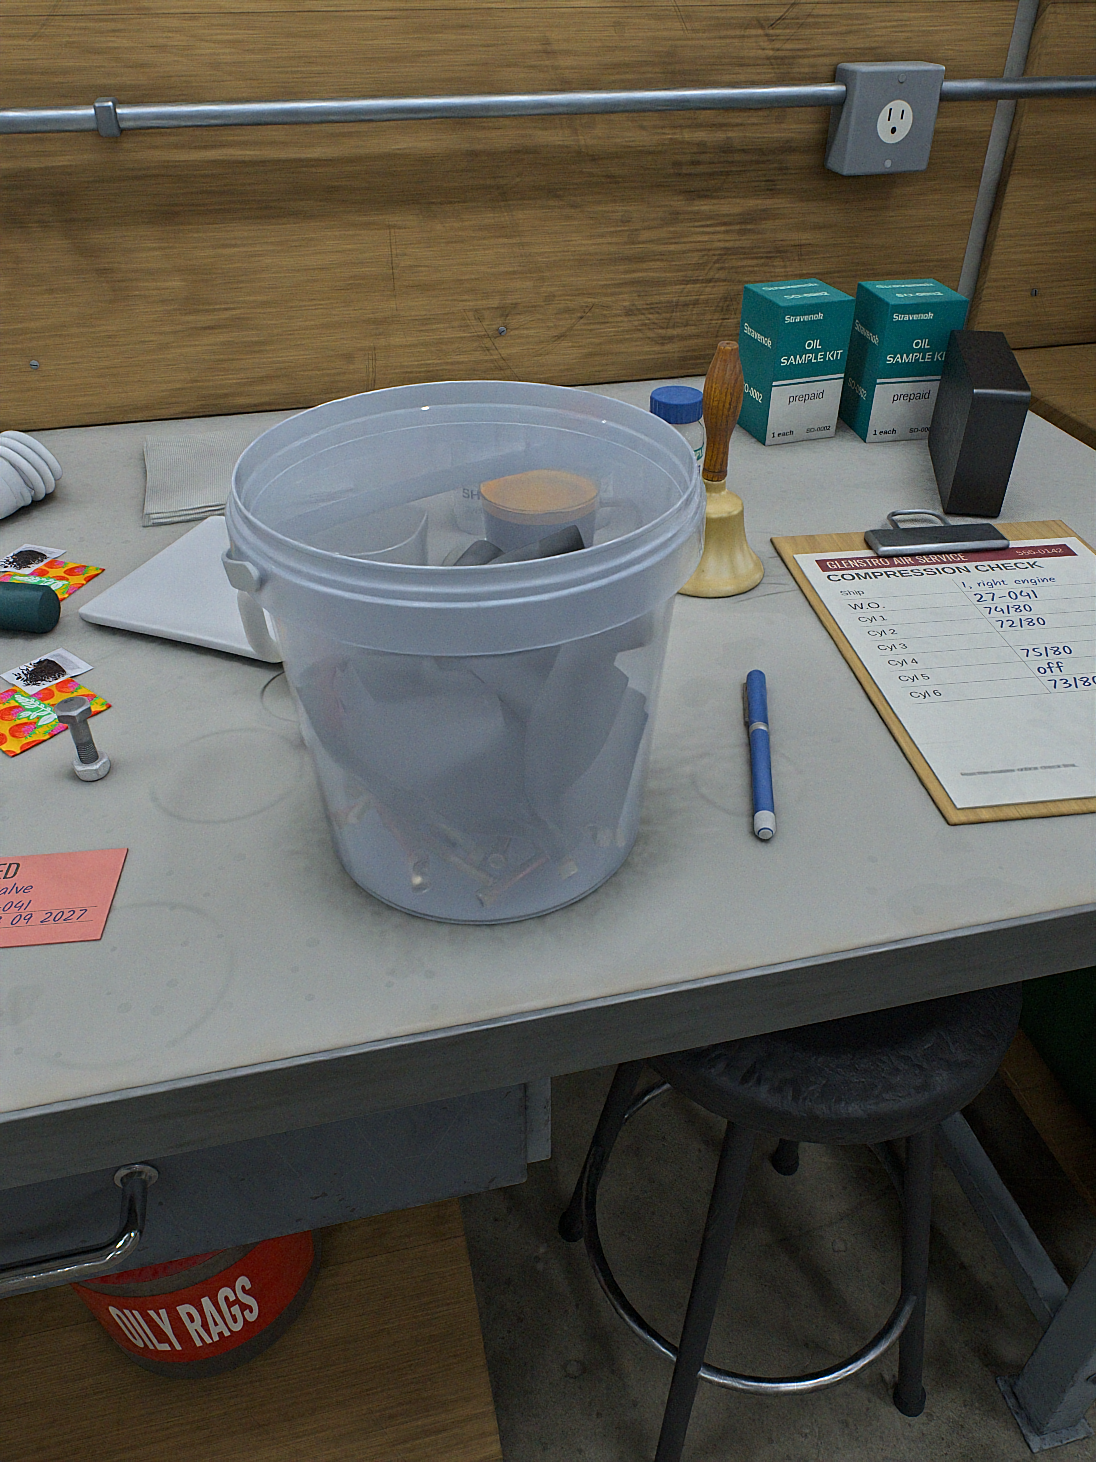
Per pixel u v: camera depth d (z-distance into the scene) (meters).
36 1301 1.093
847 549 0.779
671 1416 1.011
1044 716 0.610
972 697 0.625
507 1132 0.539
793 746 0.597
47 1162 0.431
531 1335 1.217
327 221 0.927
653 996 0.459
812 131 0.977
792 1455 1.121
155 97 0.847
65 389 0.958
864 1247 1.298
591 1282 1.265
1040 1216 1.329
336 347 0.991
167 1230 0.521
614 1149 1.403
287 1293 1.030
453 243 0.961
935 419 0.920
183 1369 1.014
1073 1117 1.261
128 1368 1.042
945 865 0.521
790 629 0.696
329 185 0.911
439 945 0.480
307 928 0.488
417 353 1.011
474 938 0.483
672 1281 1.266
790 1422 1.146
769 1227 1.318
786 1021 0.493
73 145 0.853
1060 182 1.059
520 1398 1.165
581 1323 1.228
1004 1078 1.319
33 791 0.566
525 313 1.013
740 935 0.485
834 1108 0.726
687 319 1.052
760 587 0.741
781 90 0.922
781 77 0.944
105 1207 0.499
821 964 0.474
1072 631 0.684
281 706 0.628
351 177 0.912
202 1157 0.494
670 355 1.070
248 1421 1.005
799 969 0.472
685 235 1.005
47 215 0.877
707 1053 0.755
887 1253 1.292
